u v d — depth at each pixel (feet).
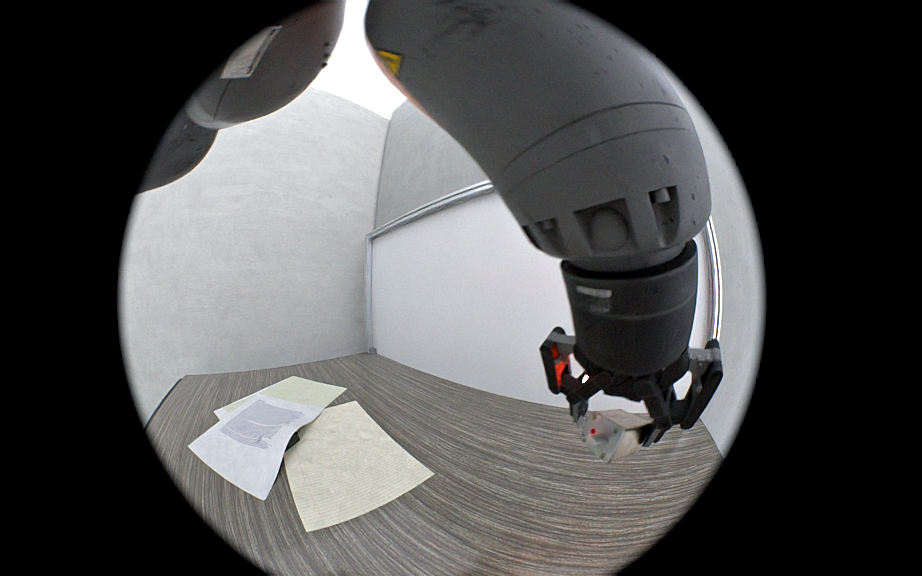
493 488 0.757
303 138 2.742
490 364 2.158
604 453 0.225
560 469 0.770
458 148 2.998
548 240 0.176
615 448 0.204
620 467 0.513
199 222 1.219
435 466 1.005
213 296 1.742
